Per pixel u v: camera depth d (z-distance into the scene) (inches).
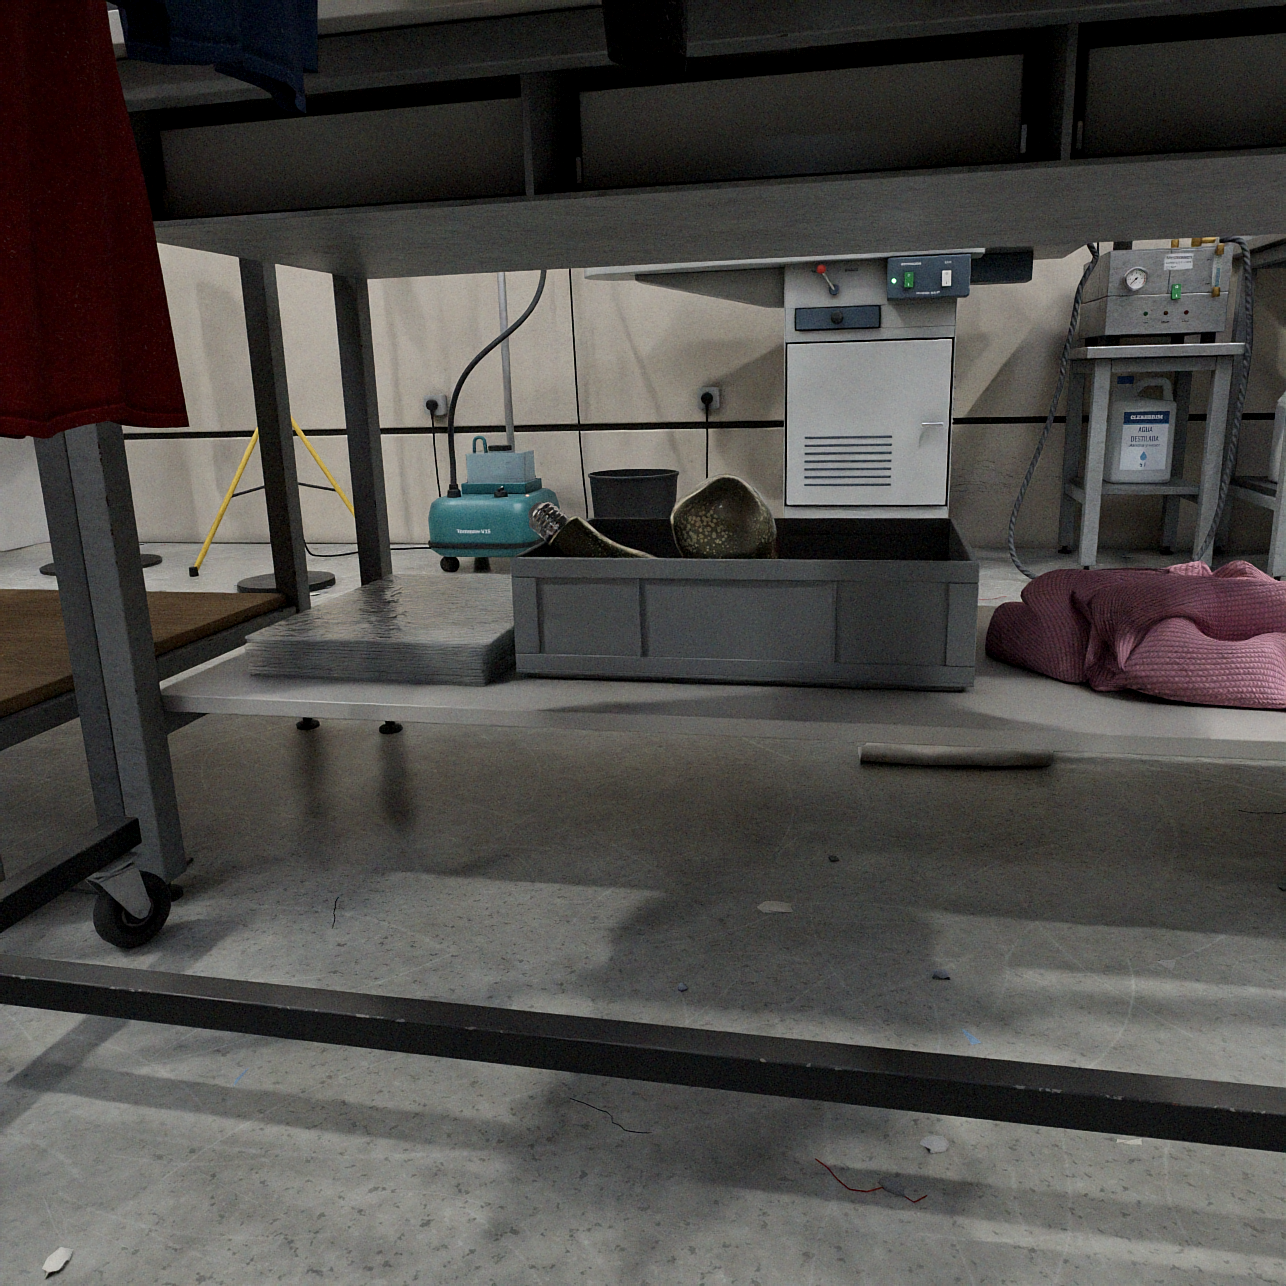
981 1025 36.78
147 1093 34.40
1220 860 48.45
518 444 144.76
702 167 39.19
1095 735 38.07
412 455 148.43
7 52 27.61
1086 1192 29.15
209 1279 27.08
